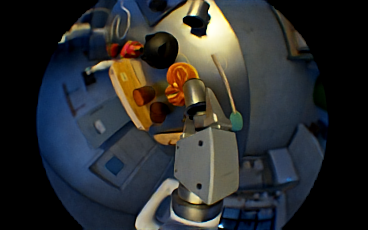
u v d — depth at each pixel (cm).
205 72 18.3
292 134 45.7
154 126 47.2
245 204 59.2
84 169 48.8
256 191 53.7
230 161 5.8
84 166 51.1
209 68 17.1
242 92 16.5
